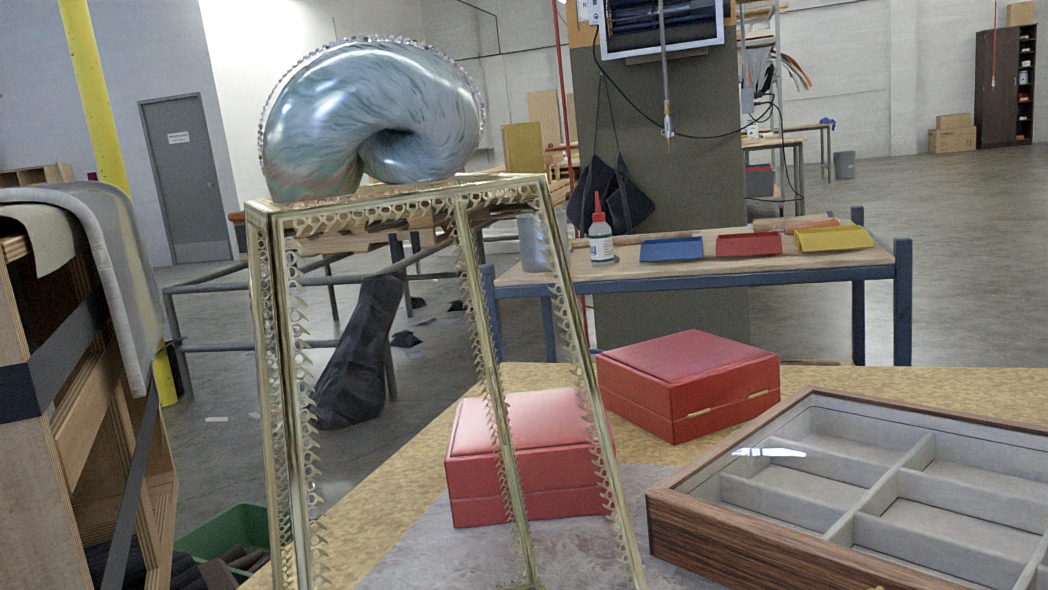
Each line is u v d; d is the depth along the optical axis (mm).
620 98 2996
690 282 1316
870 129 13113
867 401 469
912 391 572
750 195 7658
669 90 2939
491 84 14552
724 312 3097
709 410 531
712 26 2627
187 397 3736
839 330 3668
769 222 1587
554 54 14215
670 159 3003
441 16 14602
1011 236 5366
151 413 1348
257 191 9250
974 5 12261
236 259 9092
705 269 1305
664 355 573
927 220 6395
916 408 448
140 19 8631
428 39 14782
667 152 2999
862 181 9789
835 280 1252
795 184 7278
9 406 643
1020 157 10468
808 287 4580
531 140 4811
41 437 658
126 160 9158
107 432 1468
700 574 371
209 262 9227
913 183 8979
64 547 680
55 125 9306
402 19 13791
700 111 2928
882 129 13063
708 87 2899
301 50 10389
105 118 3412
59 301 1399
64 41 8972
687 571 378
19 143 9519
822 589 321
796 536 330
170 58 8653
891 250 1334
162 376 3680
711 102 2910
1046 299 3781
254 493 2607
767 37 7187
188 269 8796
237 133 8925
